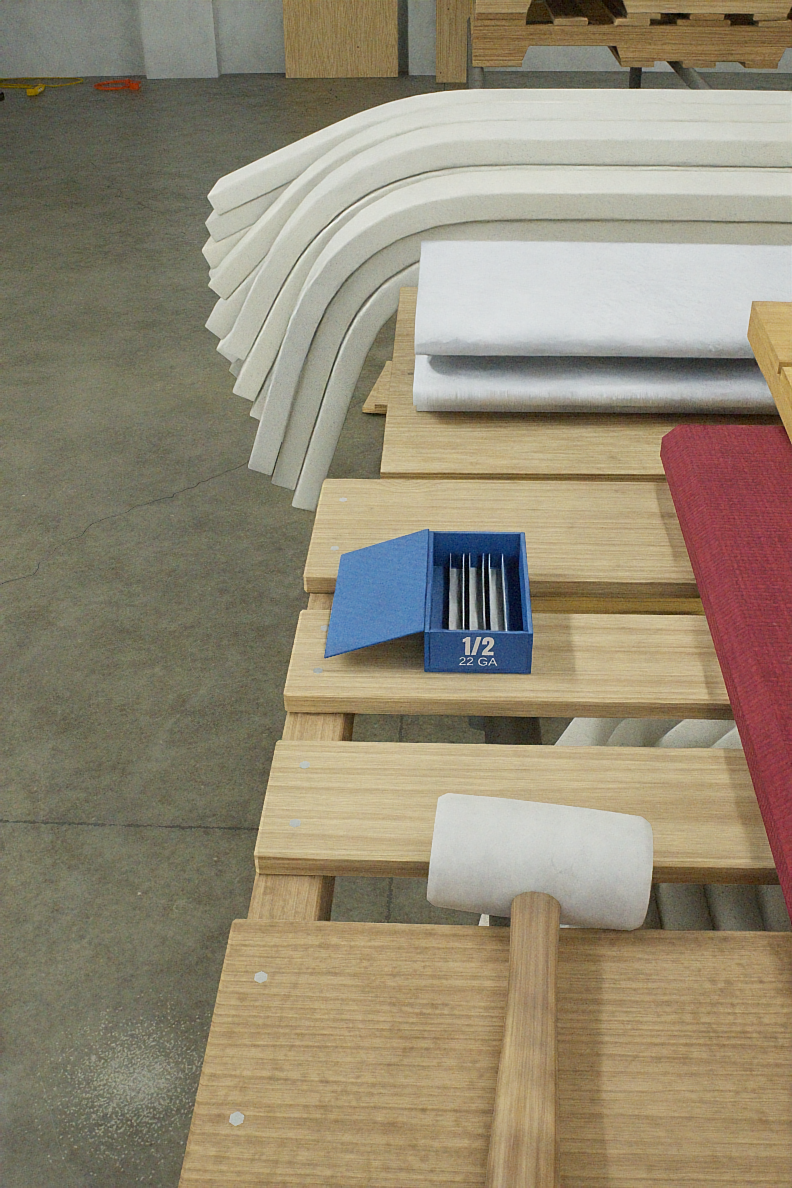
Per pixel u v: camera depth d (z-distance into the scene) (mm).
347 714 721
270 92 5968
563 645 728
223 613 2033
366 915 1470
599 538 834
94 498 2384
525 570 744
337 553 822
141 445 2582
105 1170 1189
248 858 1553
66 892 1507
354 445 2564
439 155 1711
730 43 3055
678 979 517
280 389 1776
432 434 1209
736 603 696
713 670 704
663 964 524
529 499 882
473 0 3393
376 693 691
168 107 5701
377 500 884
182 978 1392
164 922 1464
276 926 546
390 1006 508
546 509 869
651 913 895
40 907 1486
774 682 631
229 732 1769
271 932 543
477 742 1741
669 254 1354
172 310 3291
